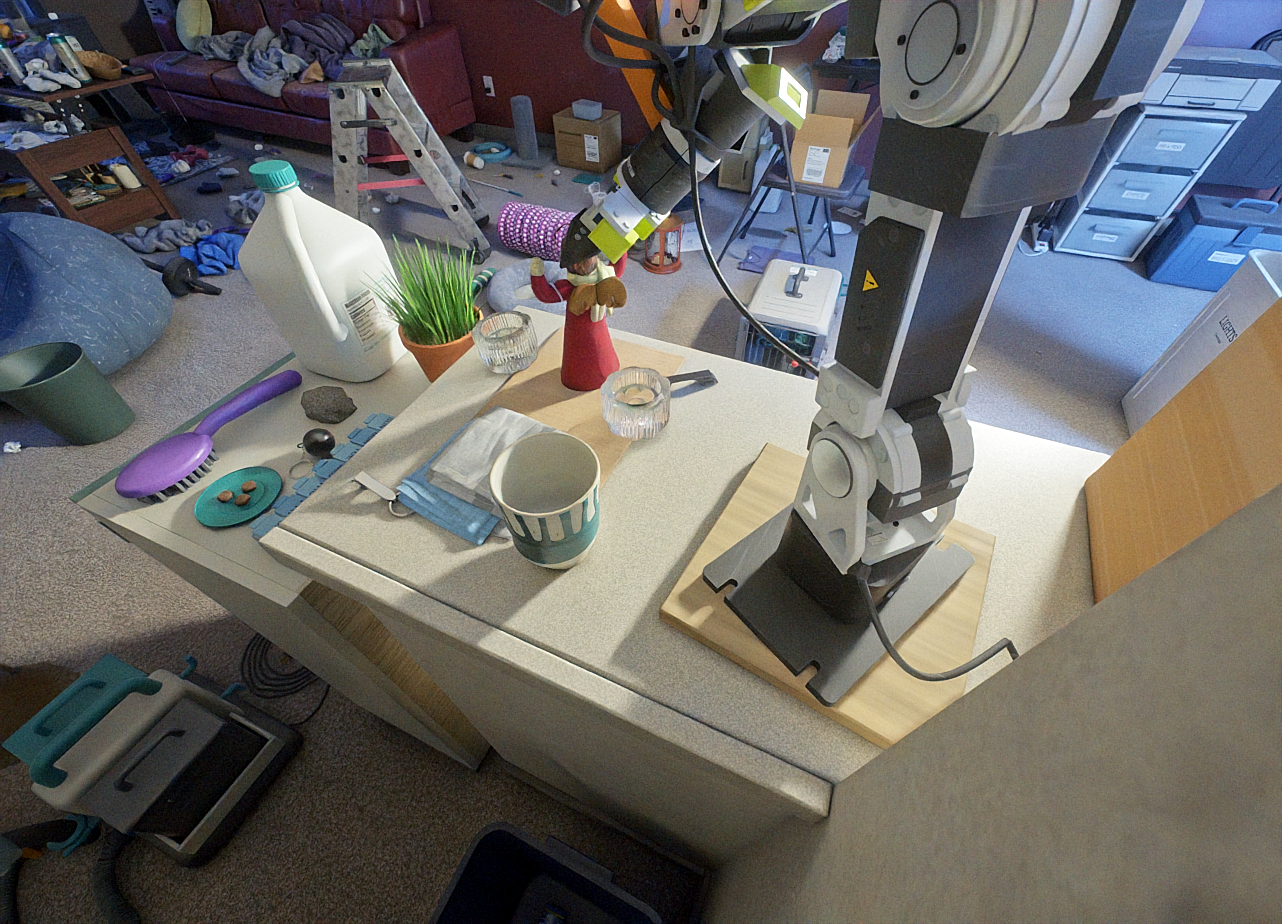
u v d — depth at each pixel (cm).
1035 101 17.2
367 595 42.0
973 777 17.3
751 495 46.2
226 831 104.4
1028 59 16.8
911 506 29.5
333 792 111.8
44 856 105.8
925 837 19.3
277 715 122.1
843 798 30.6
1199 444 36.6
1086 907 11.4
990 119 18.0
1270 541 10.0
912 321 24.6
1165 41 16.6
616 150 350.2
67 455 177.7
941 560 40.7
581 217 42.1
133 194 277.4
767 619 37.6
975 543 42.8
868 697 34.8
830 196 214.3
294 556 44.3
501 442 50.0
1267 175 243.8
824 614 37.8
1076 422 186.2
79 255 192.6
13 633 136.4
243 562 55.4
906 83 19.5
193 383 202.9
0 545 154.2
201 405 194.3
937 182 20.4
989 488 48.9
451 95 356.4
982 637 39.3
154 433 184.6
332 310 66.0
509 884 92.0
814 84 293.5
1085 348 215.1
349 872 103.0
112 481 63.0
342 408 69.5
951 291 24.3
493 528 45.5
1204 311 164.7
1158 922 9.8
